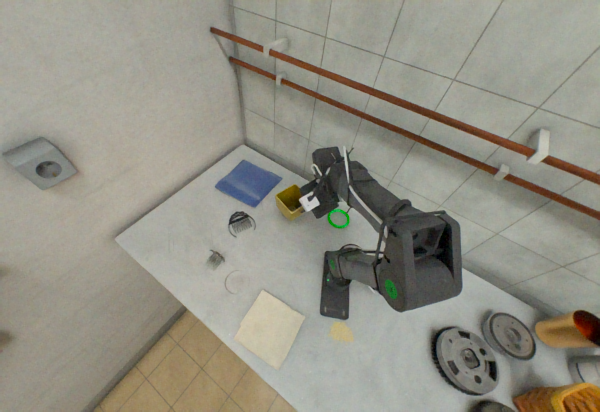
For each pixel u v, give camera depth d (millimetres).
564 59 372
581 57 362
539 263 608
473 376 527
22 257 558
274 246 731
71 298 727
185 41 610
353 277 482
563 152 444
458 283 309
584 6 332
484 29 402
